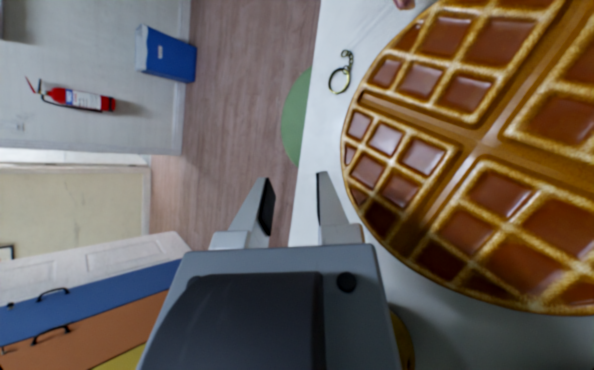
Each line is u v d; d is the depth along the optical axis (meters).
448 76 0.125
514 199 0.109
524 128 0.106
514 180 0.108
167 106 2.365
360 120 0.165
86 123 1.955
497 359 0.143
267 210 0.134
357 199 0.168
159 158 3.155
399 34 0.143
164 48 2.002
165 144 2.432
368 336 0.060
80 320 1.059
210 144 2.036
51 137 1.830
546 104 0.101
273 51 1.408
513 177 0.108
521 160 0.109
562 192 0.097
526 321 0.133
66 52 1.789
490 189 0.115
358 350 0.059
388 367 0.055
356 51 0.206
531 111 0.103
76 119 1.907
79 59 1.845
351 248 0.079
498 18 0.111
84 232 3.083
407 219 0.142
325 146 0.233
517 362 0.136
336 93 0.219
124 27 1.995
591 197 0.093
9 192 2.545
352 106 0.167
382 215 0.154
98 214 3.147
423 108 0.134
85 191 2.996
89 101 1.828
